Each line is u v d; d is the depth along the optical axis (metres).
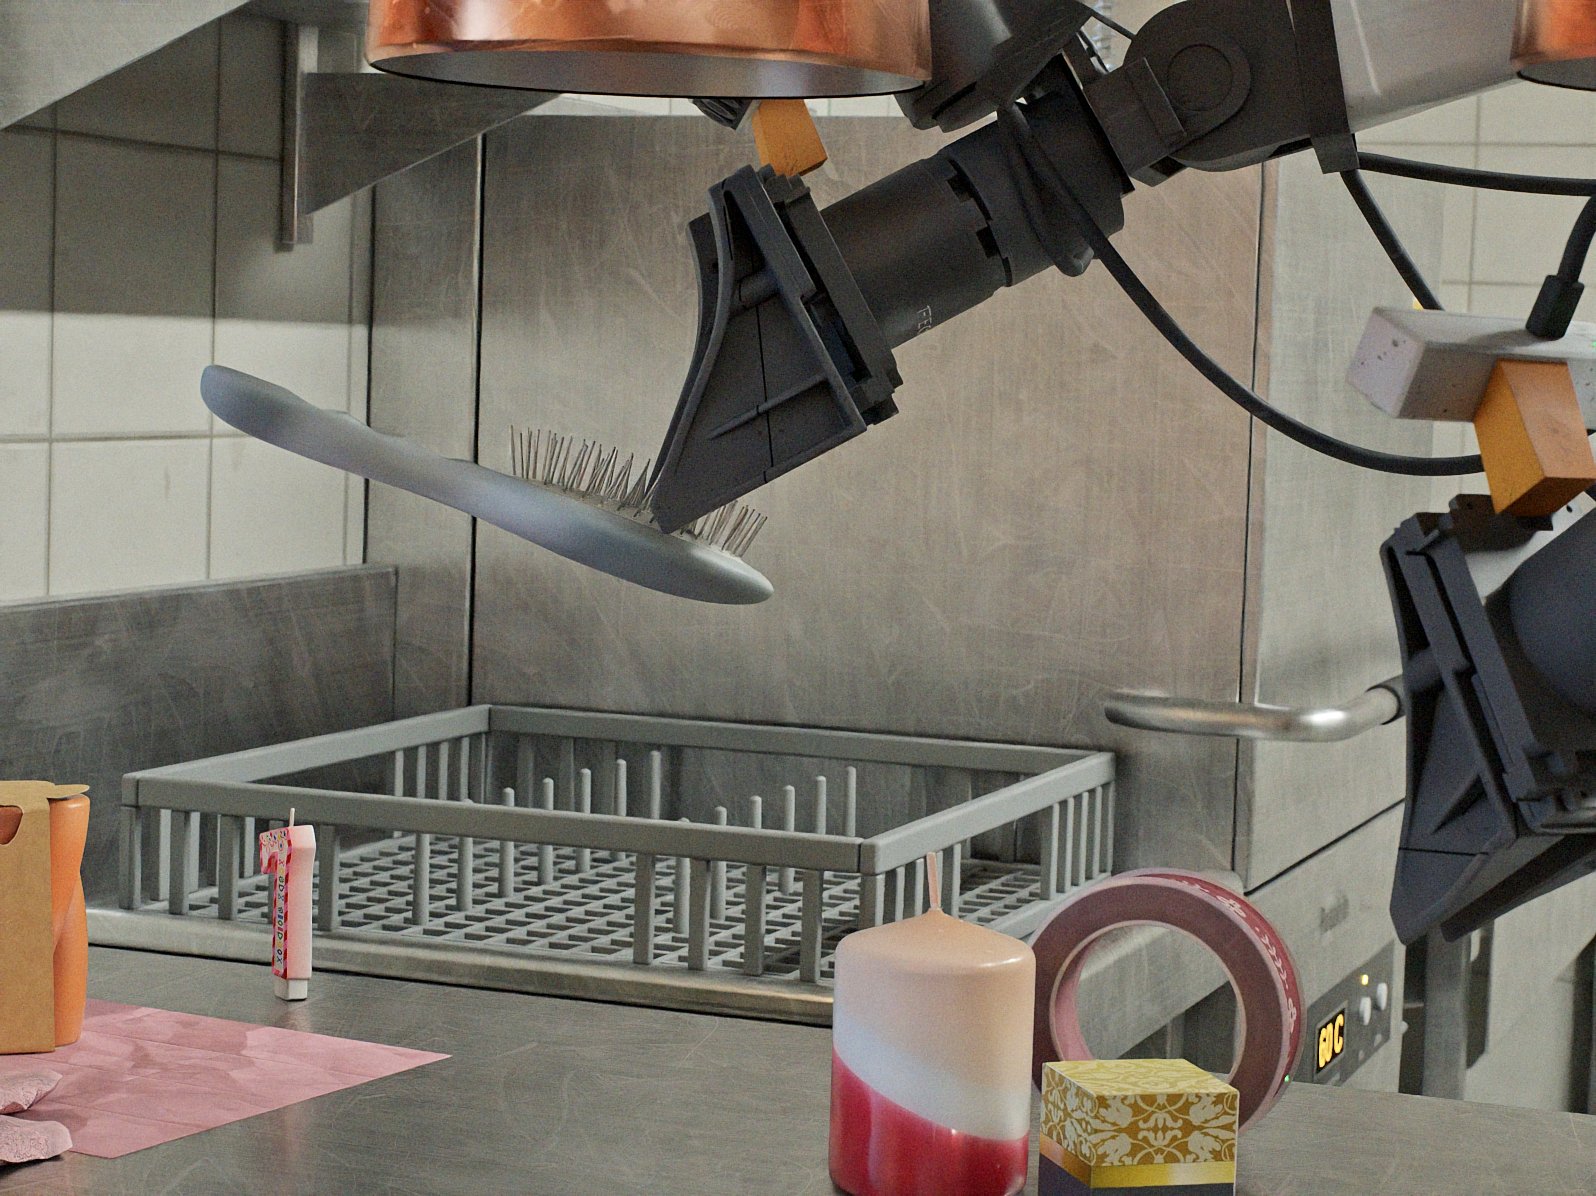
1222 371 1.184
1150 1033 2.100
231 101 2.344
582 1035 1.394
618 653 2.488
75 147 2.166
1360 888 2.715
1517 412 0.953
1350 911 2.681
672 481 1.164
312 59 2.417
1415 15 1.160
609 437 2.481
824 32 0.979
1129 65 1.164
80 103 2.169
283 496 2.443
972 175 1.191
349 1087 1.284
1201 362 1.183
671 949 2.017
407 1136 1.208
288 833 1.438
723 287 1.152
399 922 2.078
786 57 0.972
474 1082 1.299
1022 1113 1.144
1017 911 2.153
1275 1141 1.245
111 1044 1.345
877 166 2.392
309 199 2.416
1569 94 4.724
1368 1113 1.297
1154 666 2.338
